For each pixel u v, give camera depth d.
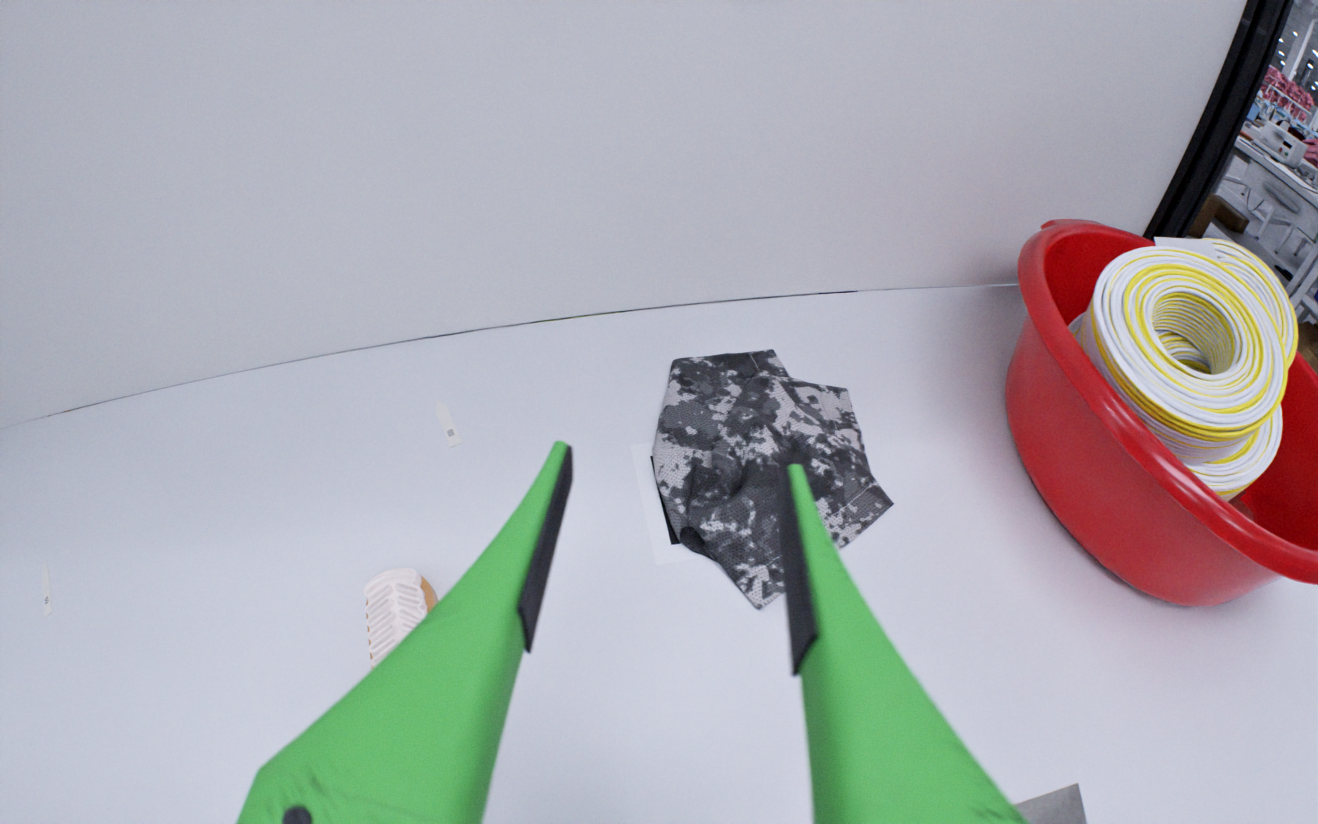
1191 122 0.425
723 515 0.356
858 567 0.356
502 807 0.255
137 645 0.282
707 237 0.475
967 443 0.428
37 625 0.271
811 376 0.471
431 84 0.325
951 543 0.368
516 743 0.279
